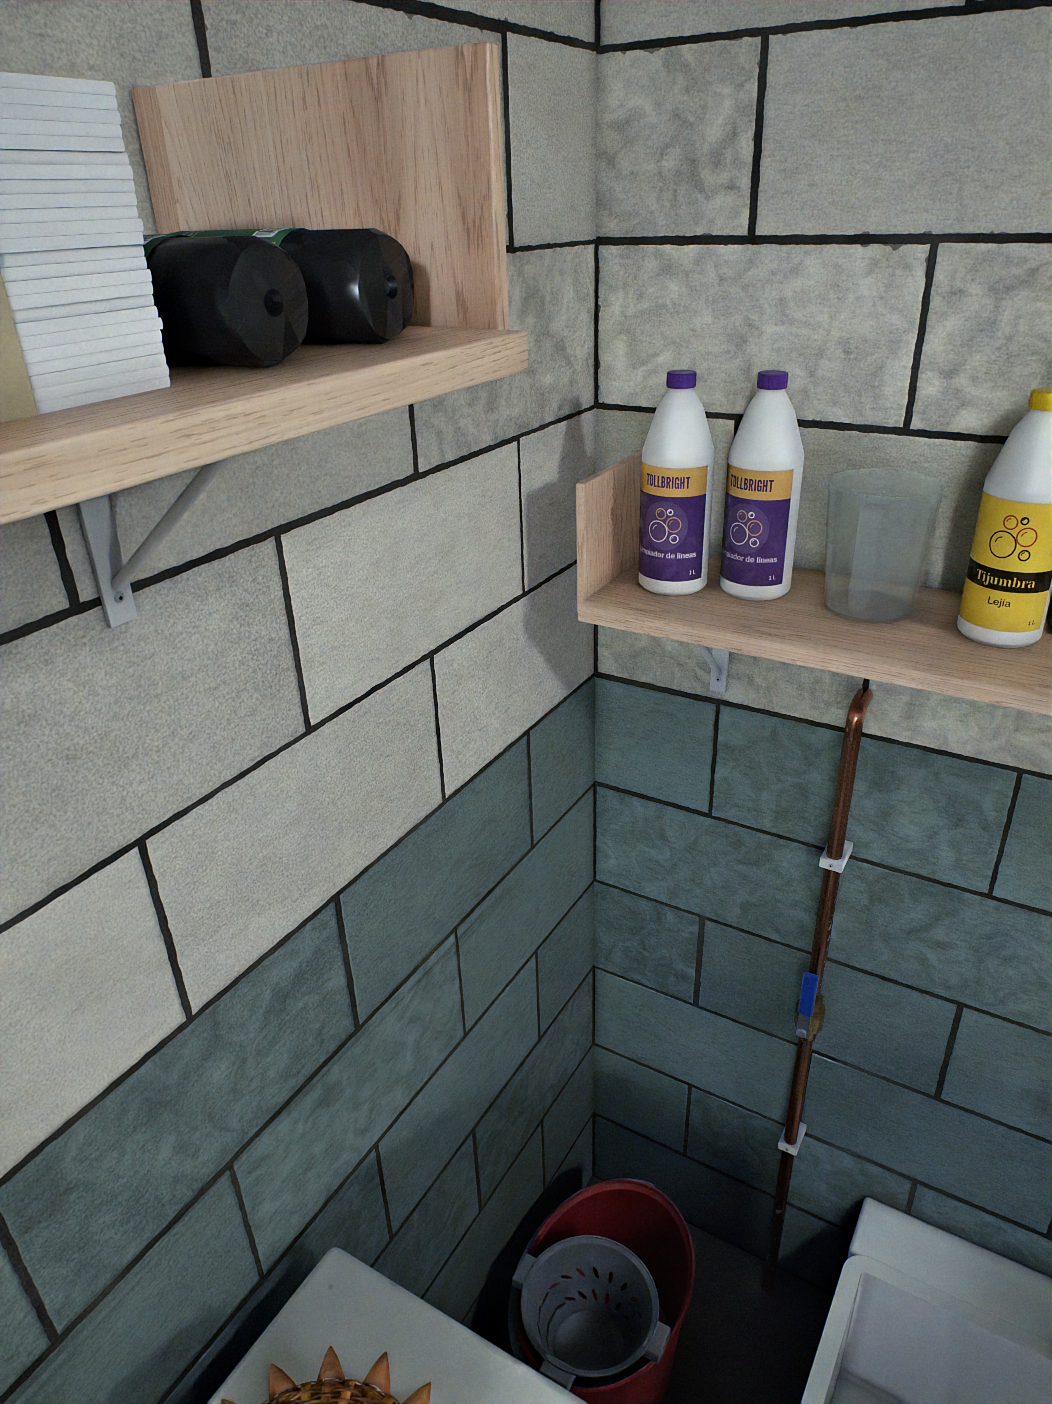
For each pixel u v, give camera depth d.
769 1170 1.728
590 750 1.506
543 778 1.380
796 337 1.100
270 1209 1.027
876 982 1.428
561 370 1.169
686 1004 1.657
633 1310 1.563
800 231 1.050
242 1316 1.025
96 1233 0.812
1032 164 0.920
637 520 1.222
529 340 1.092
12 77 0.319
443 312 0.563
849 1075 1.533
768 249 1.075
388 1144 1.222
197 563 0.749
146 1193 0.855
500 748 1.248
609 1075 1.850
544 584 1.253
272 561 0.819
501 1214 1.616
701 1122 1.769
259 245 0.415
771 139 1.027
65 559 0.650
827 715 1.284
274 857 0.906
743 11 0.989
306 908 0.966
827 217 1.031
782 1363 1.682
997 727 1.171
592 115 1.102
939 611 1.075
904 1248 1.537
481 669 1.161
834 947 1.441
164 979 0.817
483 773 1.223
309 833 0.944
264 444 0.389
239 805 0.850
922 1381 1.543
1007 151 0.925
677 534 1.098
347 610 0.919
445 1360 0.909
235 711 0.820
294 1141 1.038
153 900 0.786
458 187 0.525
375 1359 0.912
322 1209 1.118
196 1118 0.891
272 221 0.599
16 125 0.323
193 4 0.639
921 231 0.991
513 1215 1.666
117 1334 0.862
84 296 0.358
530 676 1.276
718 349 1.152
